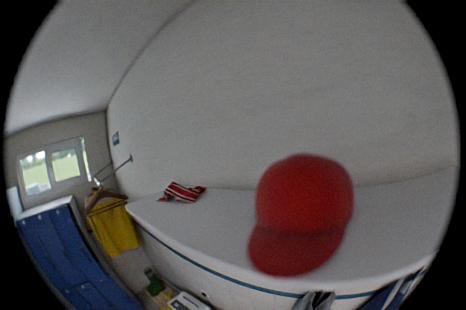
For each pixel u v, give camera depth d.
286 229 0.175
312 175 0.170
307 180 0.170
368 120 0.231
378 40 0.151
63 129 0.883
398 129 0.183
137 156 0.854
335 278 0.091
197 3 0.400
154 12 0.399
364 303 0.186
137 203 0.437
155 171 0.737
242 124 0.411
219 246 0.208
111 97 1.115
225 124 0.441
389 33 0.116
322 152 0.309
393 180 0.203
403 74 0.136
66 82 0.472
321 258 0.117
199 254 0.196
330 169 0.171
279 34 0.296
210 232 0.251
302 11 0.240
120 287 0.782
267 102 0.360
